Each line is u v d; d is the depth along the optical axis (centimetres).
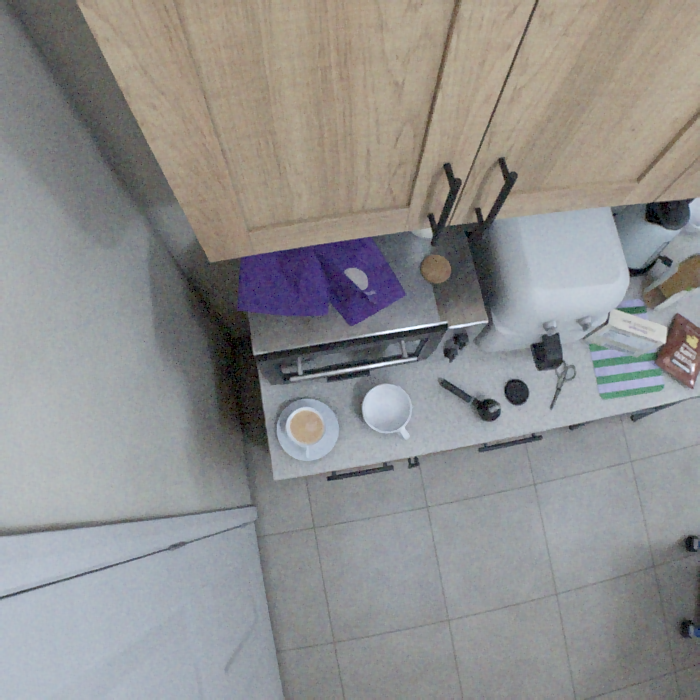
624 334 117.0
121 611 70.5
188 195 61.8
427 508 206.0
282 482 207.7
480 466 210.2
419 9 41.8
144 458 93.6
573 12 42.8
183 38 39.7
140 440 93.2
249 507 189.0
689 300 131.2
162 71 42.6
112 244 93.9
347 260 102.9
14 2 61.7
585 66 51.2
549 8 42.2
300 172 63.1
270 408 123.0
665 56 50.6
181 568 102.4
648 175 74.7
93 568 64.8
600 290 98.0
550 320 103.2
